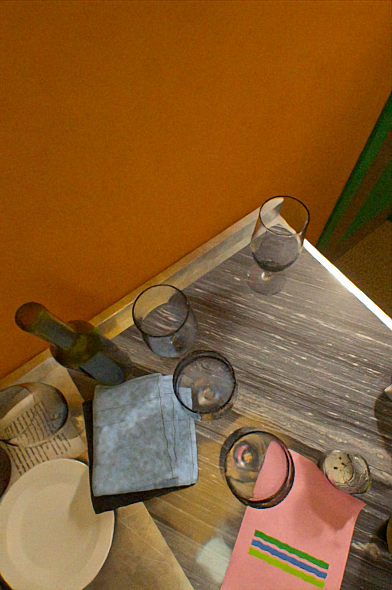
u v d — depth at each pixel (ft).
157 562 1.308
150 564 1.306
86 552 1.305
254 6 0.912
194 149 1.208
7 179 0.844
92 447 1.446
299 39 1.116
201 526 1.352
